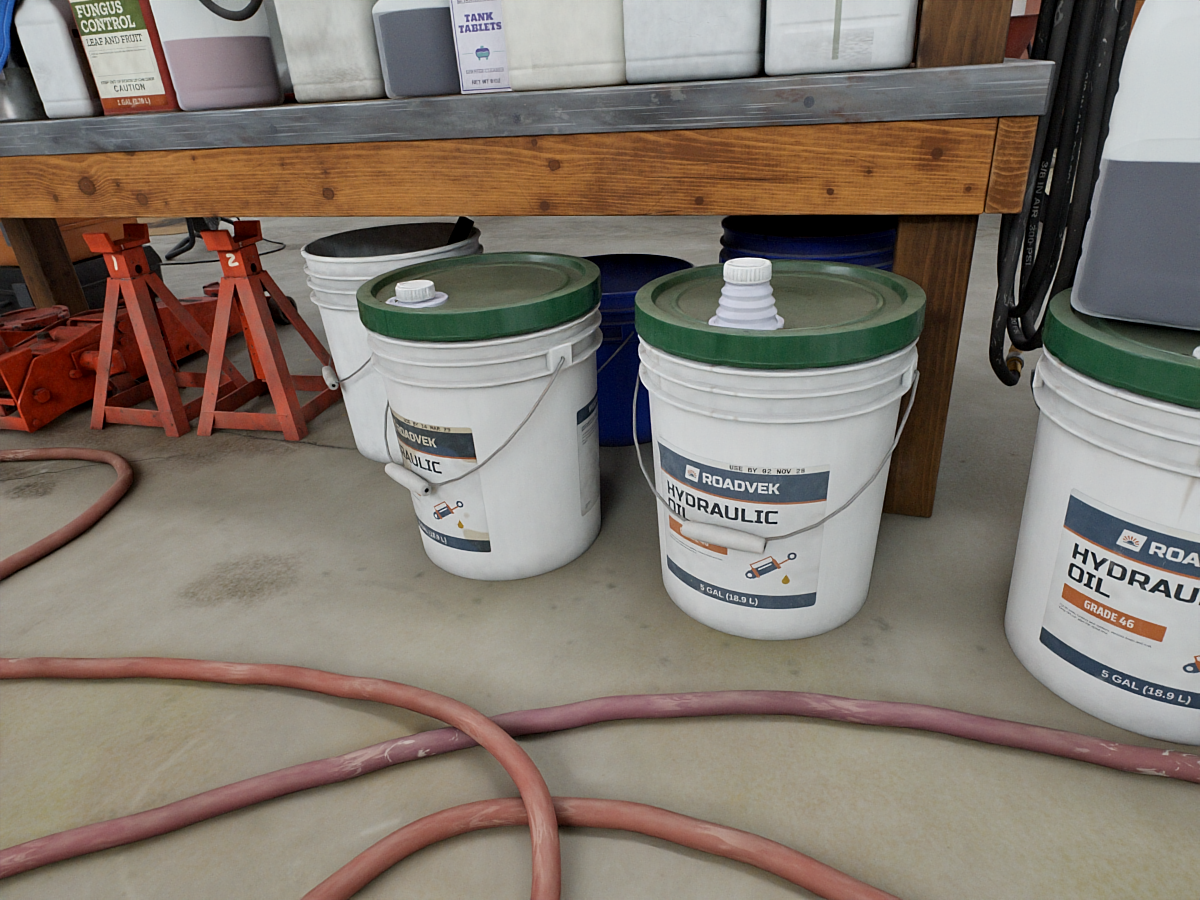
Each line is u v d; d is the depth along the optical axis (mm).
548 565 1022
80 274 2311
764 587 843
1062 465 711
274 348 1449
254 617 977
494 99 978
